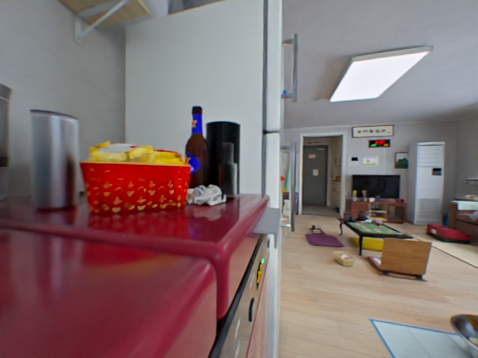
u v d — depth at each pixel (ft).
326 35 5.334
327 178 20.032
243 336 0.703
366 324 4.124
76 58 2.268
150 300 0.281
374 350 3.501
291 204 2.247
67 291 0.299
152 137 2.648
